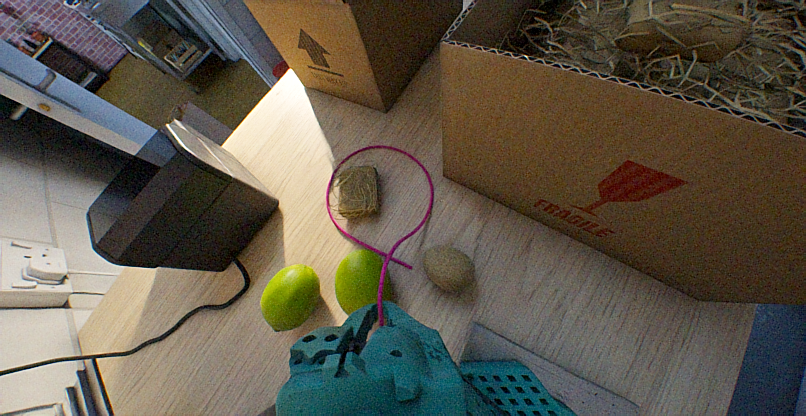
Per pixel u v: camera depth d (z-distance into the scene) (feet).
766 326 2.355
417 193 0.855
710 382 0.487
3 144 1.755
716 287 0.462
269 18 0.862
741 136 0.234
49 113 1.651
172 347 0.864
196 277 0.961
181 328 0.886
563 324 0.606
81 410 0.528
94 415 0.508
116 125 2.379
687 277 0.496
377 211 0.867
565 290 0.634
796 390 2.097
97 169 2.615
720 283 0.445
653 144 0.306
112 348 0.937
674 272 0.511
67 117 1.754
